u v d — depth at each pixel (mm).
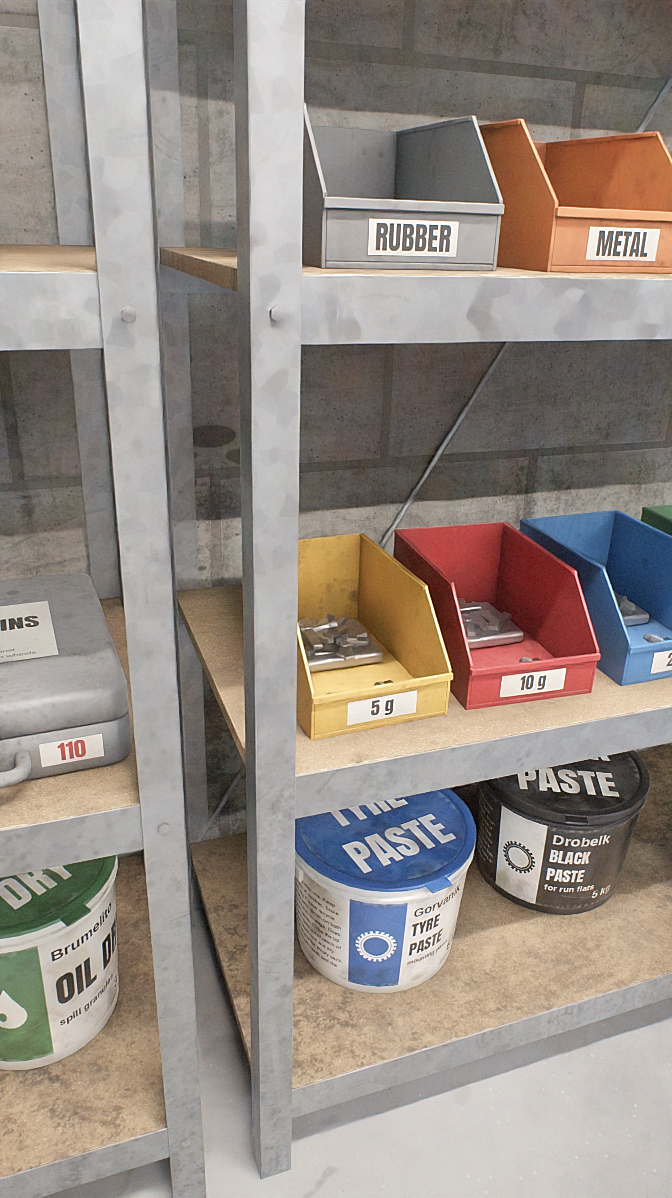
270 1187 922
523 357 1110
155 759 668
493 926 1105
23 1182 810
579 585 868
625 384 1181
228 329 971
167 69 842
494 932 1096
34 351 911
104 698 697
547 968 1045
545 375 1132
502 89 967
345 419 1063
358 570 975
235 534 1074
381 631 938
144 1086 887
